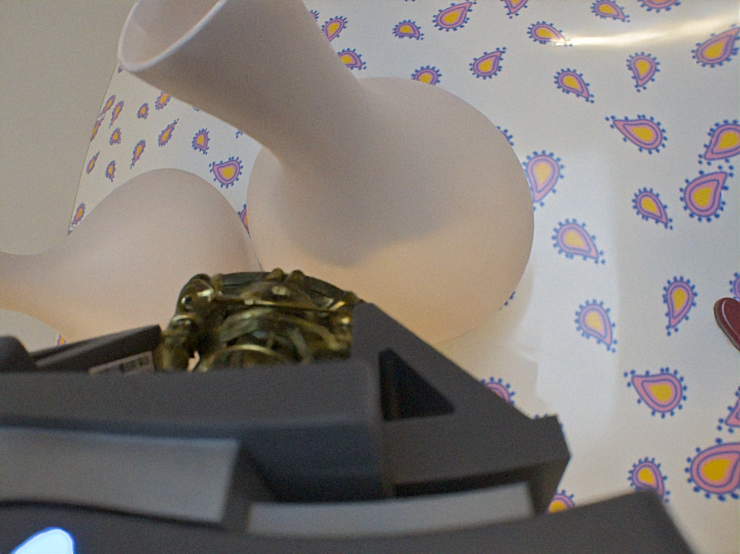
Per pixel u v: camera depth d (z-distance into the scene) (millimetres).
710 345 249
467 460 53
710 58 277
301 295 115
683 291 265
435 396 68
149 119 558
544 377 301
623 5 313
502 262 186
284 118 100
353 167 130
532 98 339
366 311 88
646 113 294
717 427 238
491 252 179
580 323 296
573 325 298
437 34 388
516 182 188
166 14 87
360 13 433
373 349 77
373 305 90
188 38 66
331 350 95
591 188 308
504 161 184
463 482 52
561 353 299
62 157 583
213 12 64
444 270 173
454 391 65
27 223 530
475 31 371
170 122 532
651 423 259
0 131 481
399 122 140
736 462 229
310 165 125
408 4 409
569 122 322
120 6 648
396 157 139
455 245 168
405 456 55
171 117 533
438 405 68
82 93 603
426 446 56
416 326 199
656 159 287
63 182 591
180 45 66
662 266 275
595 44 320
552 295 309
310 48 90
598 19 321
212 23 66
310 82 96
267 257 219
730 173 259
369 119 124
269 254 214
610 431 272
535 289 315
